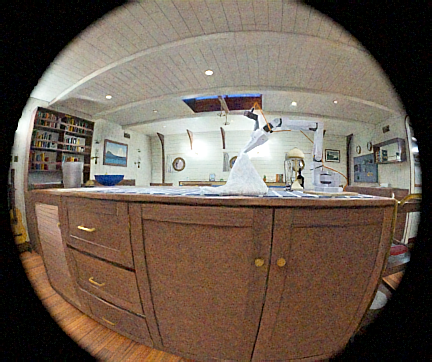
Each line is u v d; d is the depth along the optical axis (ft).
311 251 1.631
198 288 1.900
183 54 4.744
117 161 11.883
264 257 1.713
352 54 3.037
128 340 2.399
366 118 7.847
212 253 1.846
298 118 10.508
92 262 2.244
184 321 1.973
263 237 1.710
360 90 5.174
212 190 1.947
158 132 14.910
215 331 1.890
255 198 1.702
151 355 2.134
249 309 1.763
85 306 2.455
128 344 2.281
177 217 1.885
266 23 3.096
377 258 1.411
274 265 1.694
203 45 4.060
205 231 1.851
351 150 12.582
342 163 13.128
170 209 1.898
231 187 1.843
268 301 1.716
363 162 10.345
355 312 1.477
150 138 16.208
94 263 2.234
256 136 2.033
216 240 1.831
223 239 1.816
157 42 3.937
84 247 2.266
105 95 6.837
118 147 11.862
